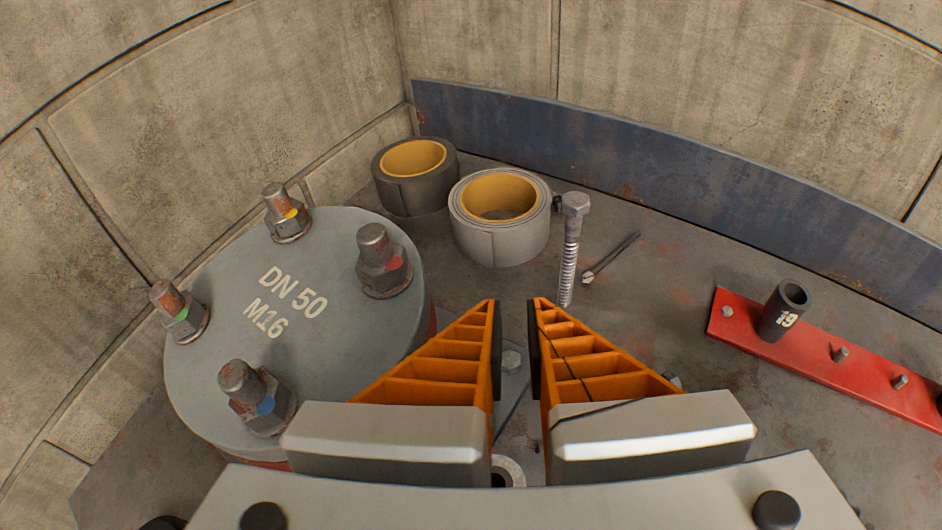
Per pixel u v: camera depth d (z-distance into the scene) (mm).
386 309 191
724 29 304
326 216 242
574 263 311
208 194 362
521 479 170
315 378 166
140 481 241
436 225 439
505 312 356
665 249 399
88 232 249
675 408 56
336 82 459
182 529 201
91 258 258
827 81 275
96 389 284
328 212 245
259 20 328
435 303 367
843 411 260
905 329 302
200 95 310
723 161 354
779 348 302
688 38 331
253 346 178
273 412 141
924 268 272
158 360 355
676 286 365
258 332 184
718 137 385
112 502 223
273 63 369
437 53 501
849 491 214
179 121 301
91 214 248
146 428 276
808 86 290
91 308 268
